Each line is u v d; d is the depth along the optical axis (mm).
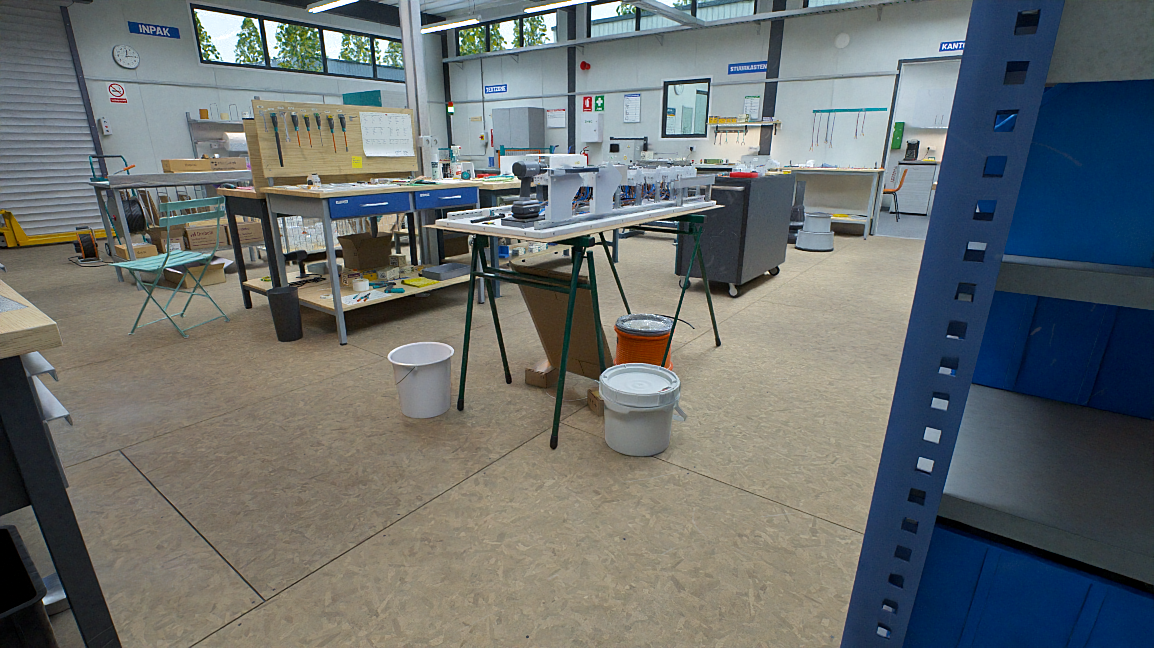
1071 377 566
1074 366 562
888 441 386
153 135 7626
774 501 1795
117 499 1794
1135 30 283
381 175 3994
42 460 886
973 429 522
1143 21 280
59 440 2156
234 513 1729
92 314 3806
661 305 4020
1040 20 285
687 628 1317
